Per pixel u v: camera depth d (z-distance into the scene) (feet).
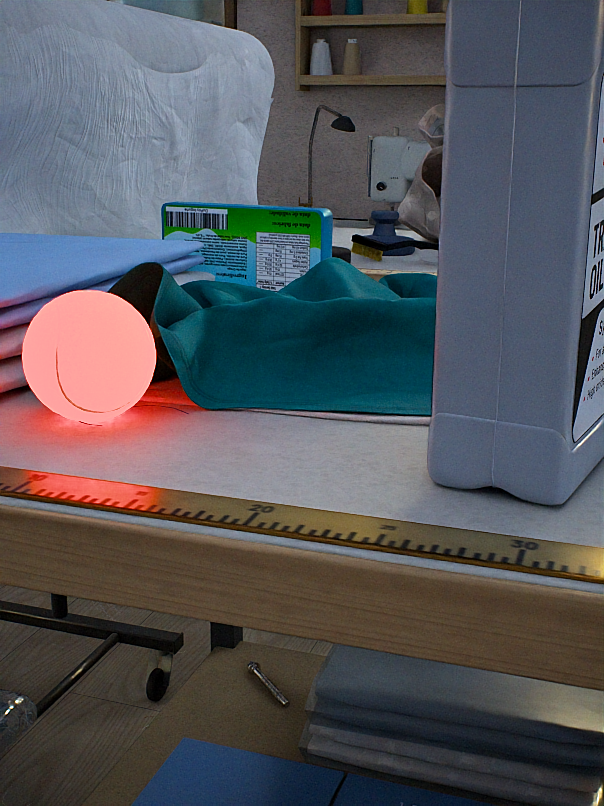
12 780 5.465
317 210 2.644
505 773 3.972
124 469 1.443
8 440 1.566
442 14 9.079
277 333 1.861
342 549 1.184
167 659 6.222
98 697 6.258
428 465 1.379
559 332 1.243
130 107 3.173
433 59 9.500
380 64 9.668
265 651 5.136
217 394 1.776
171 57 3.443
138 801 3.970
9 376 1.773
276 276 2.738
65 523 1.272
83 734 5.881
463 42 1.212
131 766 4.211
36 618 6.420
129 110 3.169
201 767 4.183
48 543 1.288
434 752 4.056
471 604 1.121
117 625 6.310
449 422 1.341
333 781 4.106
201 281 1.988
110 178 3.139
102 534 1.258
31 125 2.719
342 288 2.111
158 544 1.235
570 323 1.236
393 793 4.037
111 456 1.498
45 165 2.887
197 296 1.999
